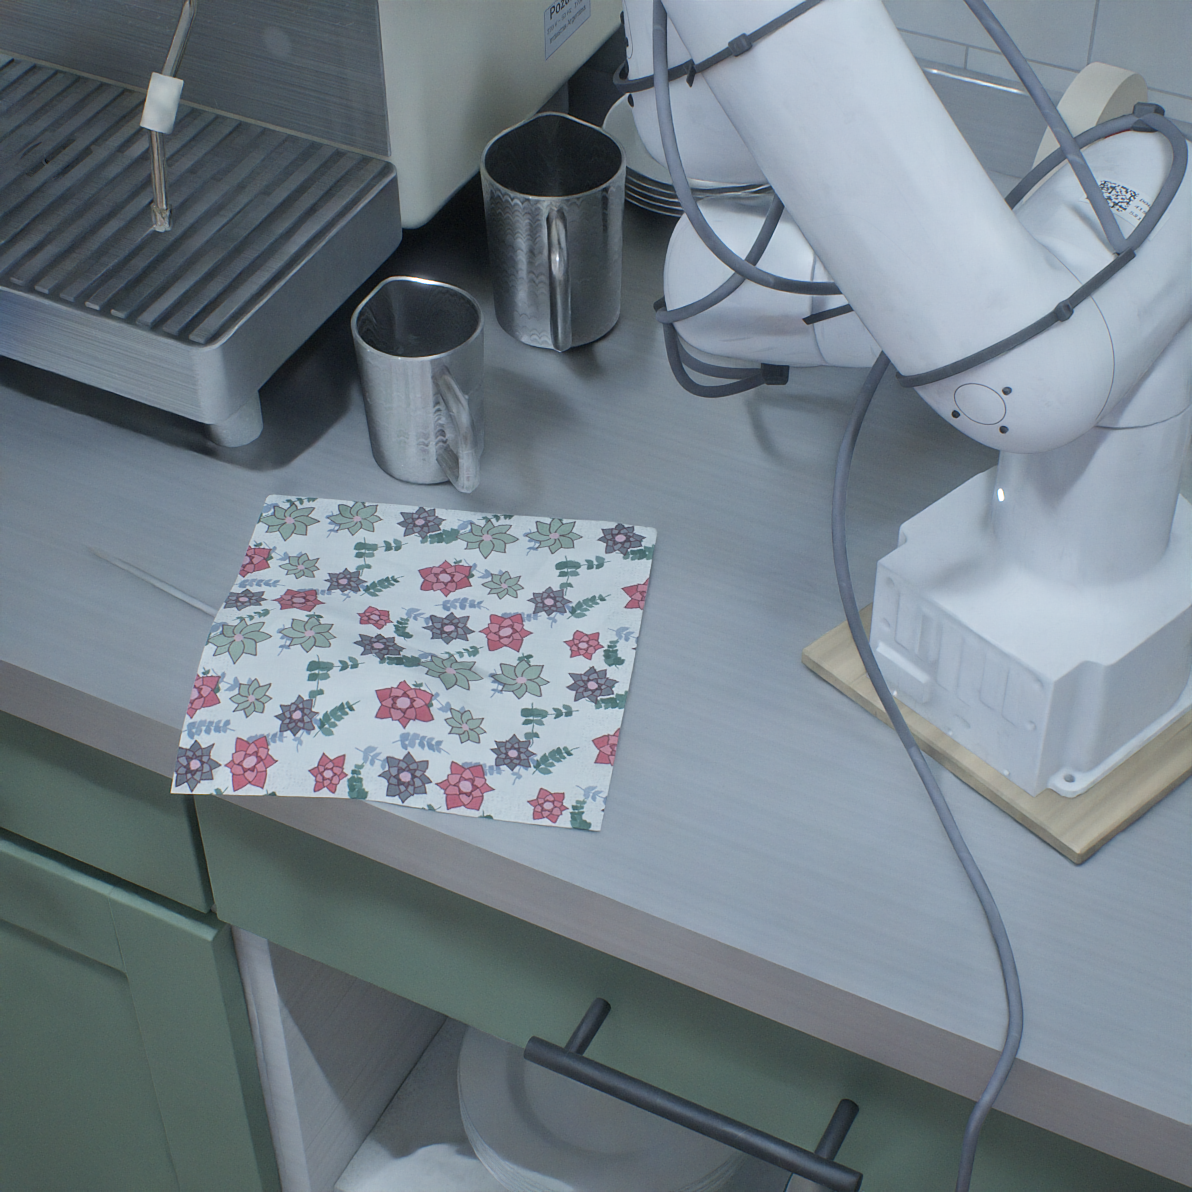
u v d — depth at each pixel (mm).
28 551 1190
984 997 976
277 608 1136
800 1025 1011
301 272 1209
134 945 1298
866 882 1022
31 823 1265
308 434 1256
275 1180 1435
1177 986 979
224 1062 1337
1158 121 914
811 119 824
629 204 1413
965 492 1082
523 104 1368
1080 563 1013
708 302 1023
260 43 1263
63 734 1150
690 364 1146
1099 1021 966
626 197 1392
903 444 1242
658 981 1077
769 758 1077
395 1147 1485
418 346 1233
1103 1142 962
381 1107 1502
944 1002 974
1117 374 863
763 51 819
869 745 1082
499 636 1137
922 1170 1073
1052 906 1011
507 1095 1466
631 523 1199
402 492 1219
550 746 1083
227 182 1259
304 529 1198
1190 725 1074
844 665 1106
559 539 1189
